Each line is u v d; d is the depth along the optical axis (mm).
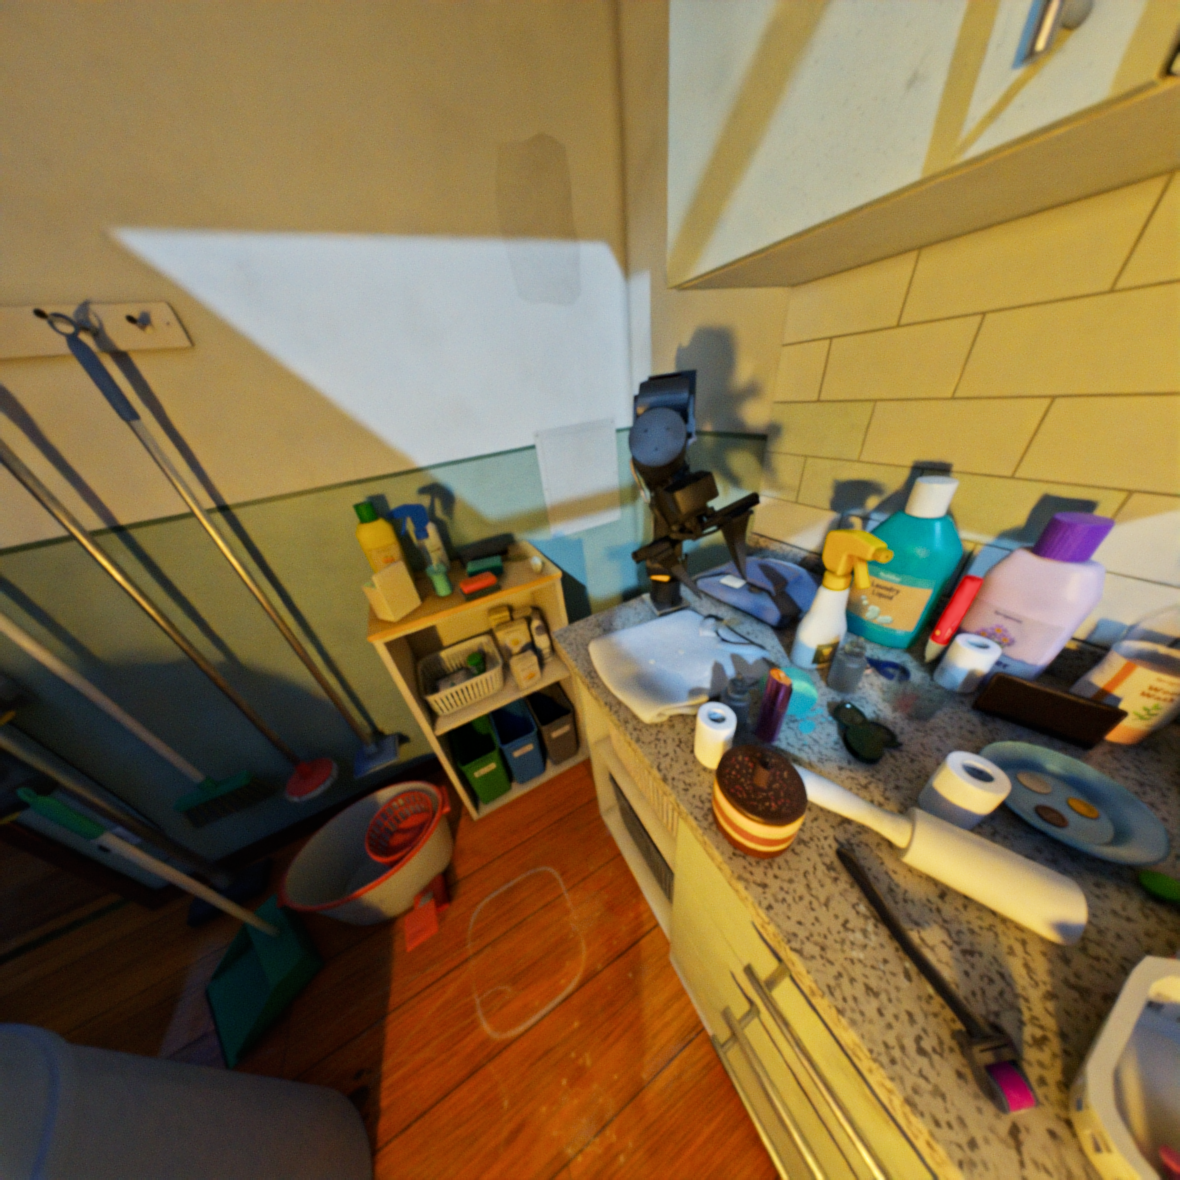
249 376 752
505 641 1211
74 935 1124
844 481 669
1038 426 449
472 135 751
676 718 514
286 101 629
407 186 740
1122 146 269
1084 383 408
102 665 843
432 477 999
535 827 1242
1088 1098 198
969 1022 242
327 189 693
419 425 931
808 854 356
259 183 653
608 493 1286
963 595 476
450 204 781
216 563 860
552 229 883
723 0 359
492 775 1252
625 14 756
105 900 1201
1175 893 293
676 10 401
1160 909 296
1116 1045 210
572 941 976
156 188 607
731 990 528
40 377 634
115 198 593
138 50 549
